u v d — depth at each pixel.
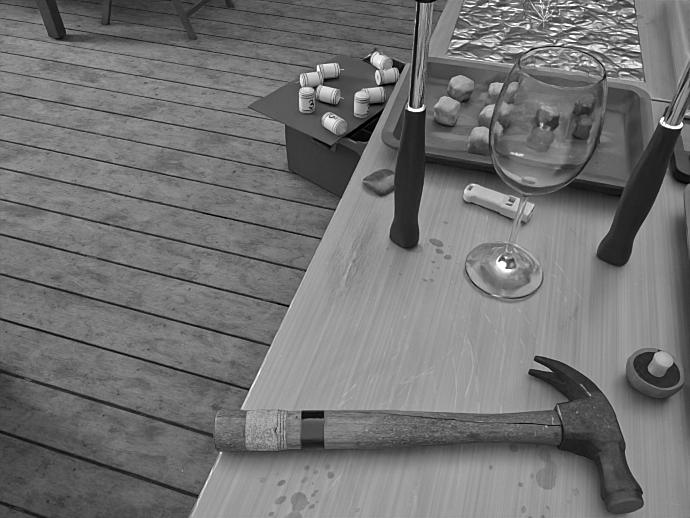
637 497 0.447
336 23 3.014
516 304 0.610
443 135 0.806
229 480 0.485
